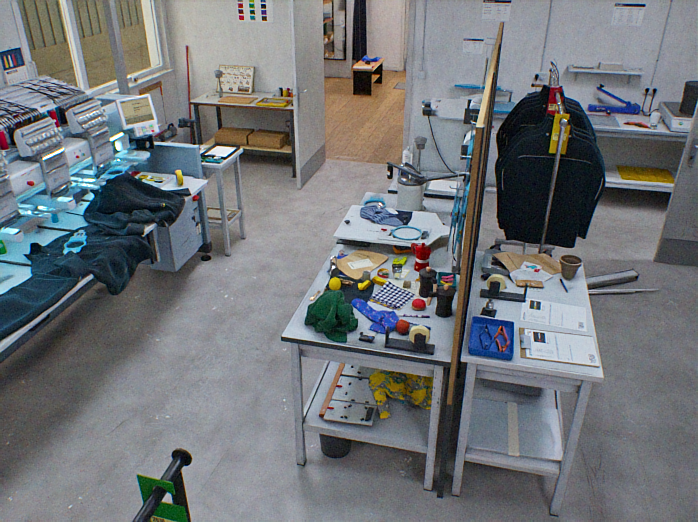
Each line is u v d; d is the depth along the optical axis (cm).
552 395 325.0
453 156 450.8
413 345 268.5
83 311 448.0
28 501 299.4
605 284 482.5
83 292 451.6
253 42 694.0
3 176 313.9
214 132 760.6
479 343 265.6
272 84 712.3
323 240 551.9
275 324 434.4
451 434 340.4
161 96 712.6
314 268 506.3
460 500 301.0
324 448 323.3
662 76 609.1
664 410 358.1
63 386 374.7
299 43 596.7
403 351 267.3
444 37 641.6
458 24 632.2
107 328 429.1
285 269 504.6
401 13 1168.9
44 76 395.8
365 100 1004.2
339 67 1137.1
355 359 282.0
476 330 274.2
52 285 320.4
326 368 348.7
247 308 452.5
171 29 710.3
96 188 377.1
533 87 643.7
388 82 1123.2
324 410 310.5
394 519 291.2
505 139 417.8
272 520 290.4
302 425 306.5
